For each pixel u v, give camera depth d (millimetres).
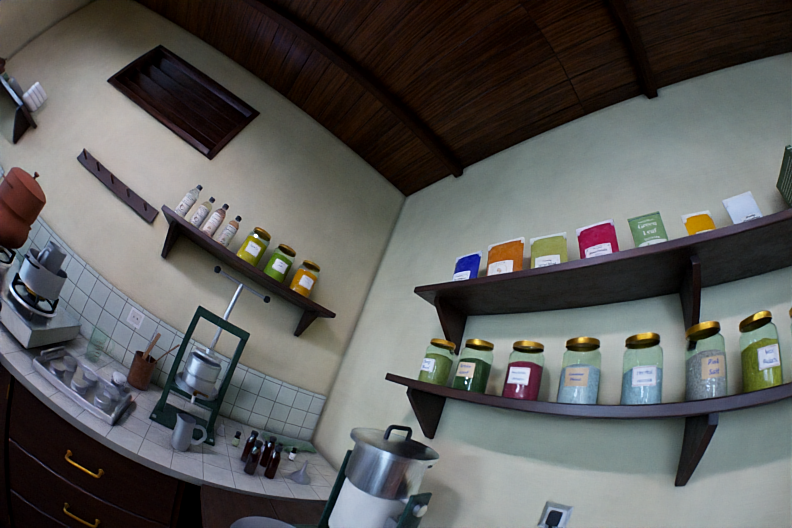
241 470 532
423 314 1110
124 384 474
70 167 496
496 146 1308
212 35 968
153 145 847
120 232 722
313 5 810
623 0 299
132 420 385
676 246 272
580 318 572
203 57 1018
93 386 339
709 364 157
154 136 848
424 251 1381
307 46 1048
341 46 1024
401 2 745
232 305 834
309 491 592
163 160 890
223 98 1166
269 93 1341
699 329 205
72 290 500
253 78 1267
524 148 1165
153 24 704
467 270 888
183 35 891
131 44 629
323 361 1314
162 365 761
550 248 659
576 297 552
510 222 997
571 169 846
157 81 876
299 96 1390
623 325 455
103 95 579
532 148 1113
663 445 211
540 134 1112
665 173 469
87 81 468
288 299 1202
